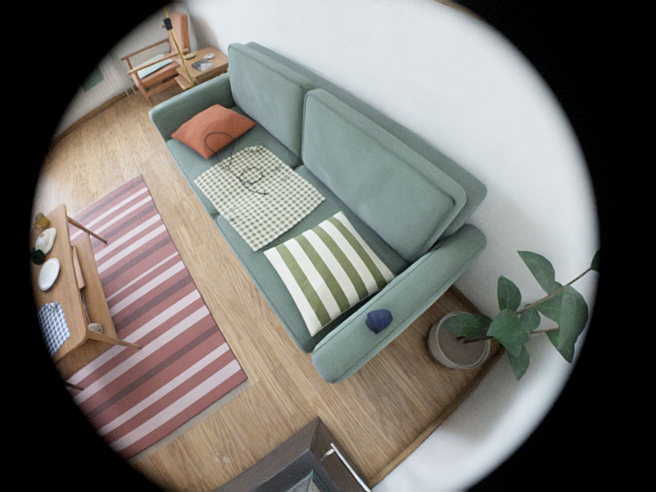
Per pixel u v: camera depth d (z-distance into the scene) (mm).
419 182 824
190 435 1168
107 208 1925
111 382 1289
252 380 1294
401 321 826
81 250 1525
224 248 1687
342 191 1174
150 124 2464
